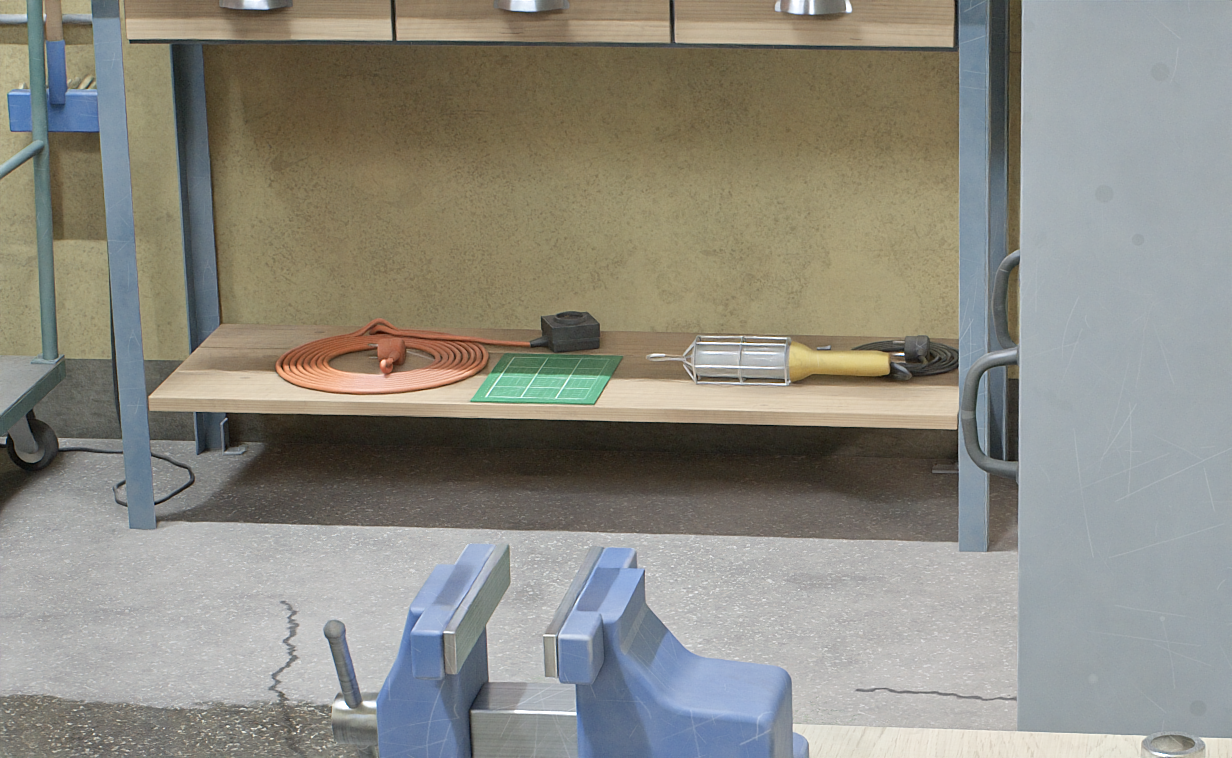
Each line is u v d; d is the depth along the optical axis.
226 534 5.218
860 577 5.044
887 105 5.353
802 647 4.790
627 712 1.947
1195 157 2.543
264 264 5.523
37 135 5.332
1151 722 2.698
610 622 1.930
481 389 5.182
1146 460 2.626
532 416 5.129
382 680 4.678
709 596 4.972
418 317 5.533
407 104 5.414
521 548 5.159
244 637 4.825
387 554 5.136
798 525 5.252
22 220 5.531
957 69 5.325
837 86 5.349
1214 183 2.548
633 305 5.497
